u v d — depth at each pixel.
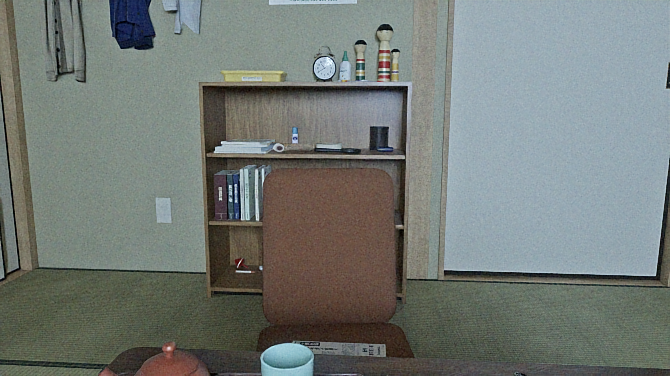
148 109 2.263
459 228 2.287
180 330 1.762
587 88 2.143
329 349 1.414
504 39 2.137
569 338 1.711
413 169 2.207
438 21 2.102
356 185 1.656
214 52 2.198
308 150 2.064
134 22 2.123
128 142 2.296
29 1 2.225
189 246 2.356
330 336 1.513
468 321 1.842
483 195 2.253
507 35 2.133
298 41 2.161
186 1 2.164
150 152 2.296
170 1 2.093
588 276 2.275
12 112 2.264
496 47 2.145
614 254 2.250
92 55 2.243
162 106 2.256
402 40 2.127
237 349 1.628
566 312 1.924
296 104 2.191
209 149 2.011
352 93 2.164
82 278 2.279
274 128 2.216
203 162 1.966
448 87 2.132
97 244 2.391
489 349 1.633
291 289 1.611
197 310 1.932
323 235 1.636
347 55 2.155
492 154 2.220
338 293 1.619
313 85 1.883
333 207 1.647
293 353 0.663
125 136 2.293
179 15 2.180
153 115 2.266
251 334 1.733
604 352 1.615
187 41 2.199
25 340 1.685
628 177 2.190
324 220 1.641
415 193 2.224
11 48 2.228
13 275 2.307
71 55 2.200
